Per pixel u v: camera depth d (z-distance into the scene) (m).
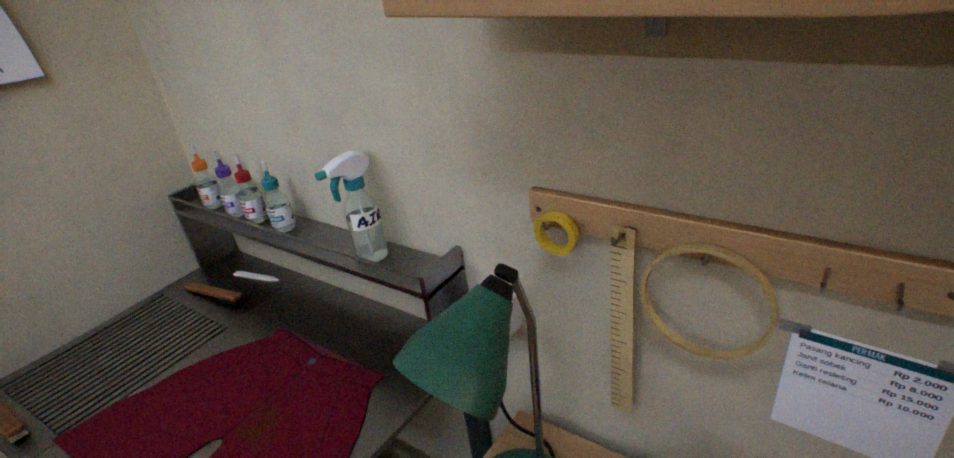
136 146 1.236
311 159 1.047
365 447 0.839
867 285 0.568
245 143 1.151
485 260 0.905
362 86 0.876
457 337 0.613
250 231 1.123
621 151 0.674
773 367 0.696
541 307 0.883
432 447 1.321
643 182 0.677
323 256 1.007
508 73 0.712
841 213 0.567
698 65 0.578
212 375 1.009
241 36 0.990
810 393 0.683
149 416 0.941
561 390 0.952
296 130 1.030
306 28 0.886
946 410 0.604
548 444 0.911
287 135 1.054
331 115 0.953
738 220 0.632
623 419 0.898
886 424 0.647
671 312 0.745
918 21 0.467
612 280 0.725
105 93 1.167
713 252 0.621
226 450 0.860
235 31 0.993
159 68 1.205
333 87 0.916
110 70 1.167
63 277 1.174
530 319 0.723
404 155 0.896
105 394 1.007
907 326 0.584
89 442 0.908
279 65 0.968
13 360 1.140
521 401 1.032
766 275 0.644
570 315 0.855
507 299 0.650
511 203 0.814
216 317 1.166
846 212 0.564
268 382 0.976
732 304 0.687
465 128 0.796
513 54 0.695
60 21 1.088
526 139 0.745
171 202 1.251
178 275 1.372
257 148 1.135
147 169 1.264
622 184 0.694
